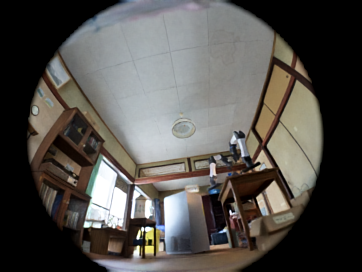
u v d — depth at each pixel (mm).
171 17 1554
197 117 2933
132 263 885
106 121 2840
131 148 3627
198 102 2635
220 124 3145
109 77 2120
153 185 5663
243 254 833
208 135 3423
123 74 2108
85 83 2145
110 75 2096
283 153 2232
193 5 294
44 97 1455
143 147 3628
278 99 2097
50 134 1408
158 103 2591
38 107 1338
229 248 1592
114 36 1666
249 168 1241
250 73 2211
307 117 1533
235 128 3286
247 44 1839
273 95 2210
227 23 1619
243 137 1385
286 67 1696
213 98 2584
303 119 1619
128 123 2932
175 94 2466
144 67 2054
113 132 3112
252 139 3311
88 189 2100
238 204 1162
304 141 1657
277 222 683
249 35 1733
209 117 2955
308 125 1537
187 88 2390
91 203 2068
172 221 1885
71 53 1732
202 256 1168
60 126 1477
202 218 1962
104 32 1604
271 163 2576
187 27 1661
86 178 1809
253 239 1005
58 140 1471
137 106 2610
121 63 1971
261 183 1563
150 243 1649
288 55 1573
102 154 2659
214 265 640
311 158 1535
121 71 2067
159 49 1865
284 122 2052
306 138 1609
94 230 1567
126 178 3524
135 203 1716
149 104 2595
